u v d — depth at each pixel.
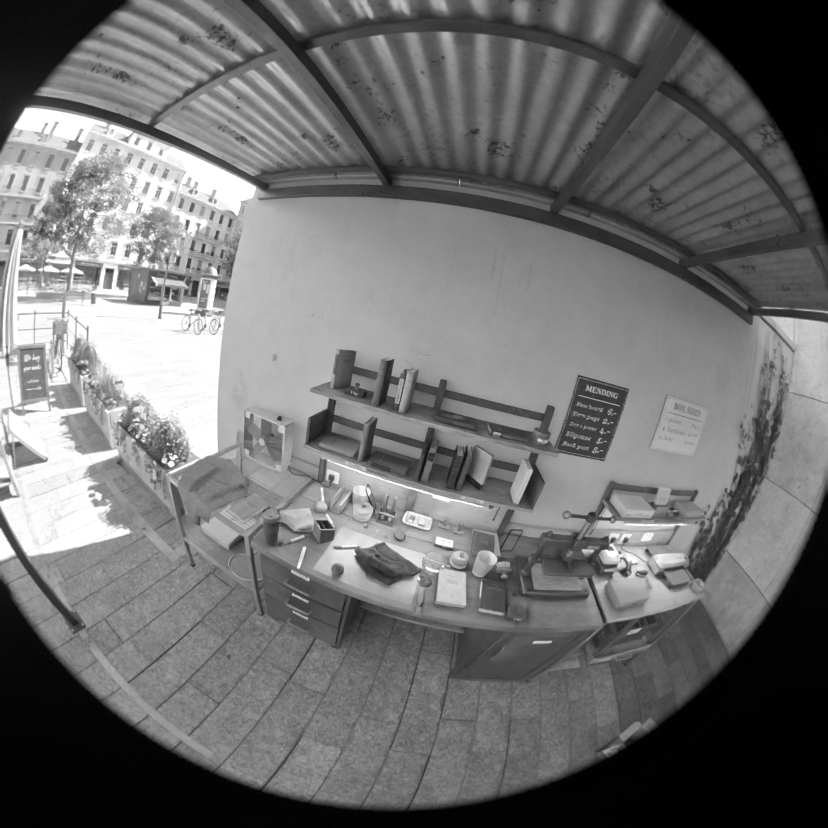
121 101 0.326
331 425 1.525
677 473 1.048
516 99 0.531
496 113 0.642
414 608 0.793
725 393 0.900
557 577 0.914
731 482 0.849
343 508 1.351
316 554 0.993
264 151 1.124
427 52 0.418
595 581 0.875
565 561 0.900
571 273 1.177
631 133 0.427
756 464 0.722
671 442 1.056
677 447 1.041
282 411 1.660
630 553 1.034
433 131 0.859
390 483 1.468
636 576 0.820
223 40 0.279
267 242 1.585
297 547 1.002
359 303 1.466
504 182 1.082
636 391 1.127
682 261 0.924
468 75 0.490
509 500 1.130
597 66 0.254
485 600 0.828
